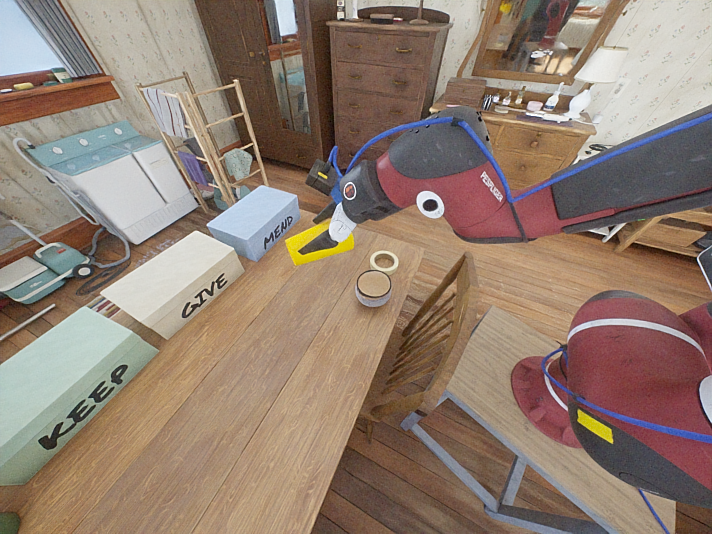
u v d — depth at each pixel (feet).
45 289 5.335
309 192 8.513
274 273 2.834
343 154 8.206
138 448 1.742
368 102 6.763
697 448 0.718
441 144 0.859
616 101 5.870
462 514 3.282
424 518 3.251
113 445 1.752
